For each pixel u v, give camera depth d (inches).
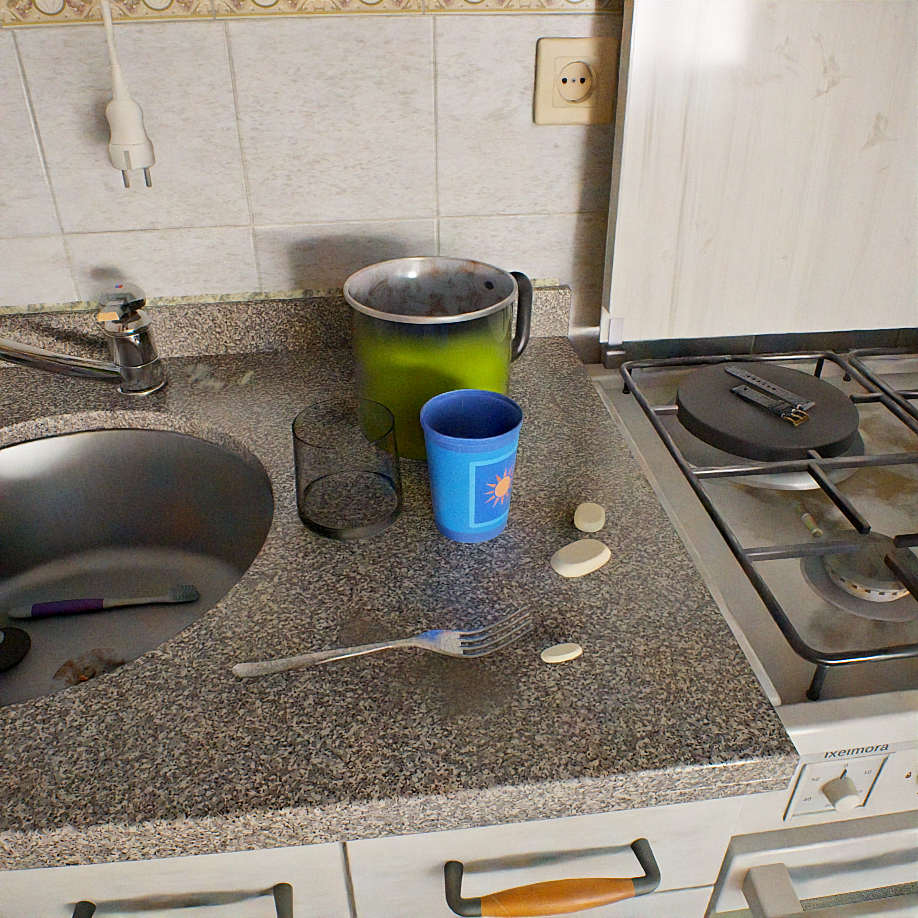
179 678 20.07
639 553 24.19
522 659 20.63
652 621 21.76
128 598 32.13
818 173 33.56
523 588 22.90
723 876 23.69
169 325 34.86
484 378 27.26
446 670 20.29
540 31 31.10
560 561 23.28
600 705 19.36
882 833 23.35
